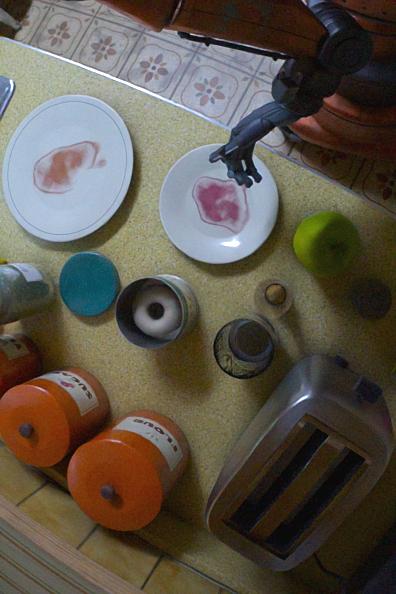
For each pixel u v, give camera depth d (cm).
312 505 63.3
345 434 56.2
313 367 65.8
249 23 44.4
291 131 148.2
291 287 75.4
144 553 72.4
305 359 72.5
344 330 73.8
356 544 75.3
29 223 83.9
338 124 119.9
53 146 83.0
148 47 170.9
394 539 68.7
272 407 63.6
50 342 86.4
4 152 86.3
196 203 77.5
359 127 114.7
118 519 68.0
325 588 77.1
